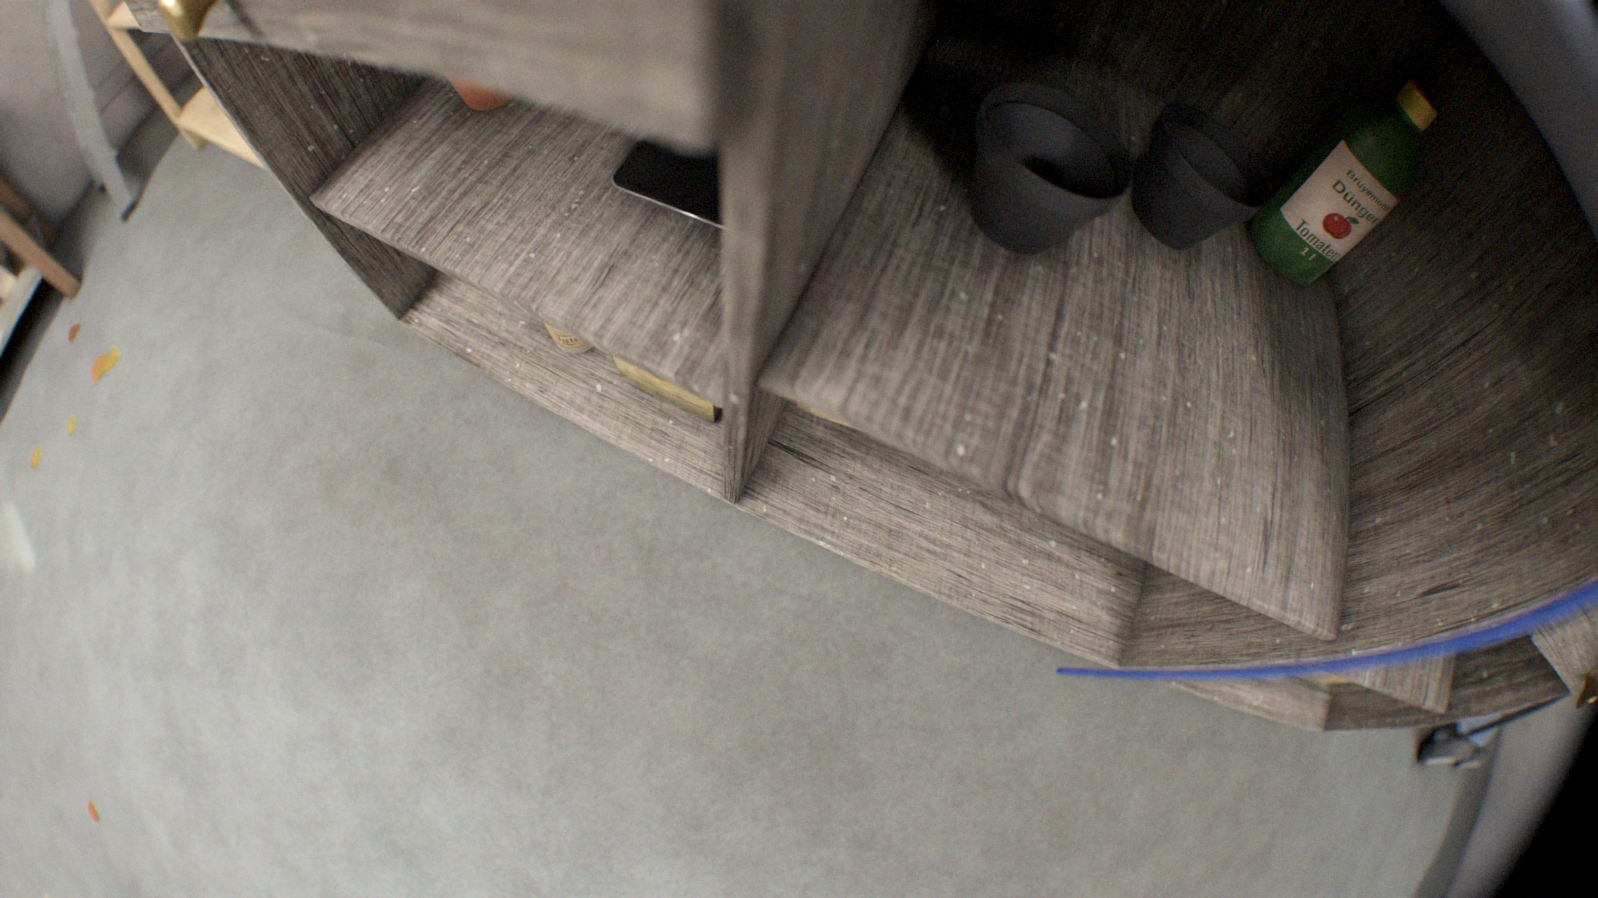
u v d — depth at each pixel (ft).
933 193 1.378
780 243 0.793
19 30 1.960
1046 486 1.045
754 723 2.111
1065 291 1.253
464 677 2.160
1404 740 1.409
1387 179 0.808
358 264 2.125
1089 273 1.279
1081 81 1.660
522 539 2.451
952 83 1.595
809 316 1.215
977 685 2.148
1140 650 1.726
